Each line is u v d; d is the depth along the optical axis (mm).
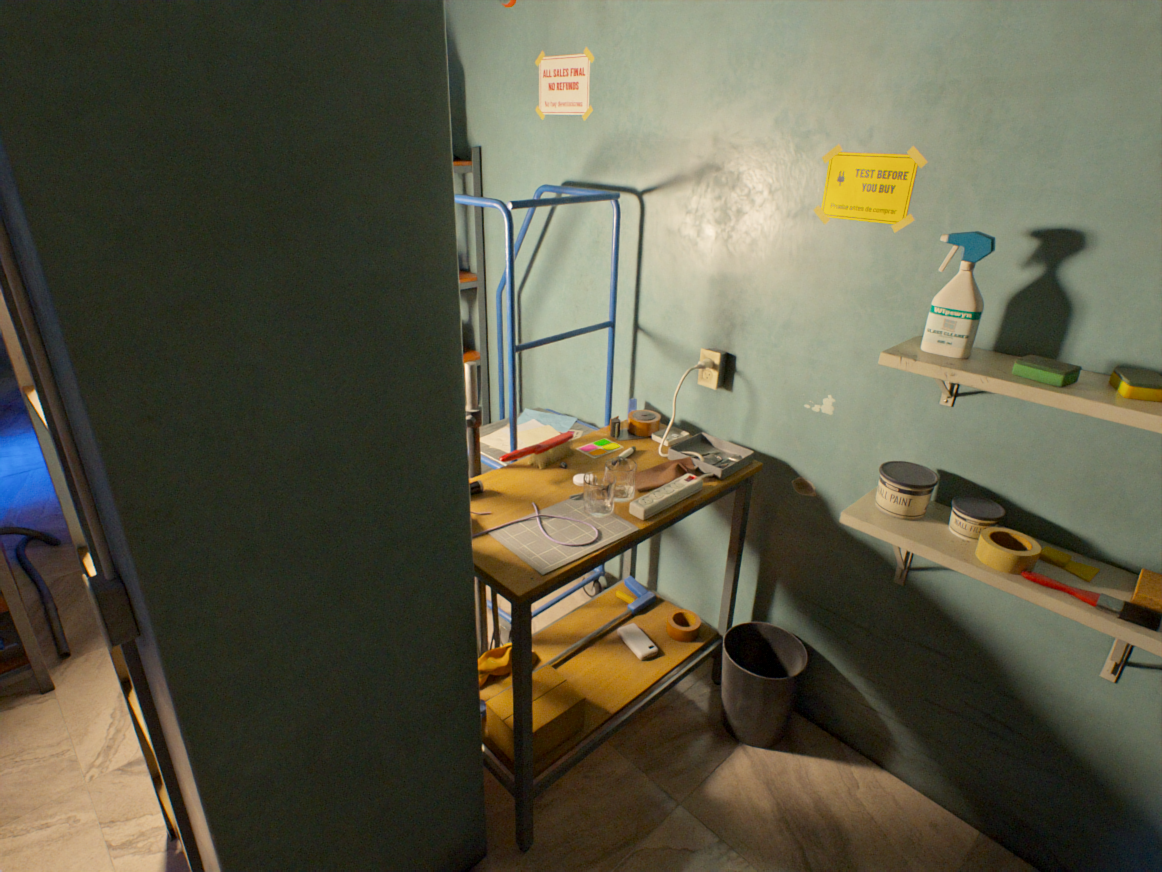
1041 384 1341
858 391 1791
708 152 1921
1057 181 1374
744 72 1782
